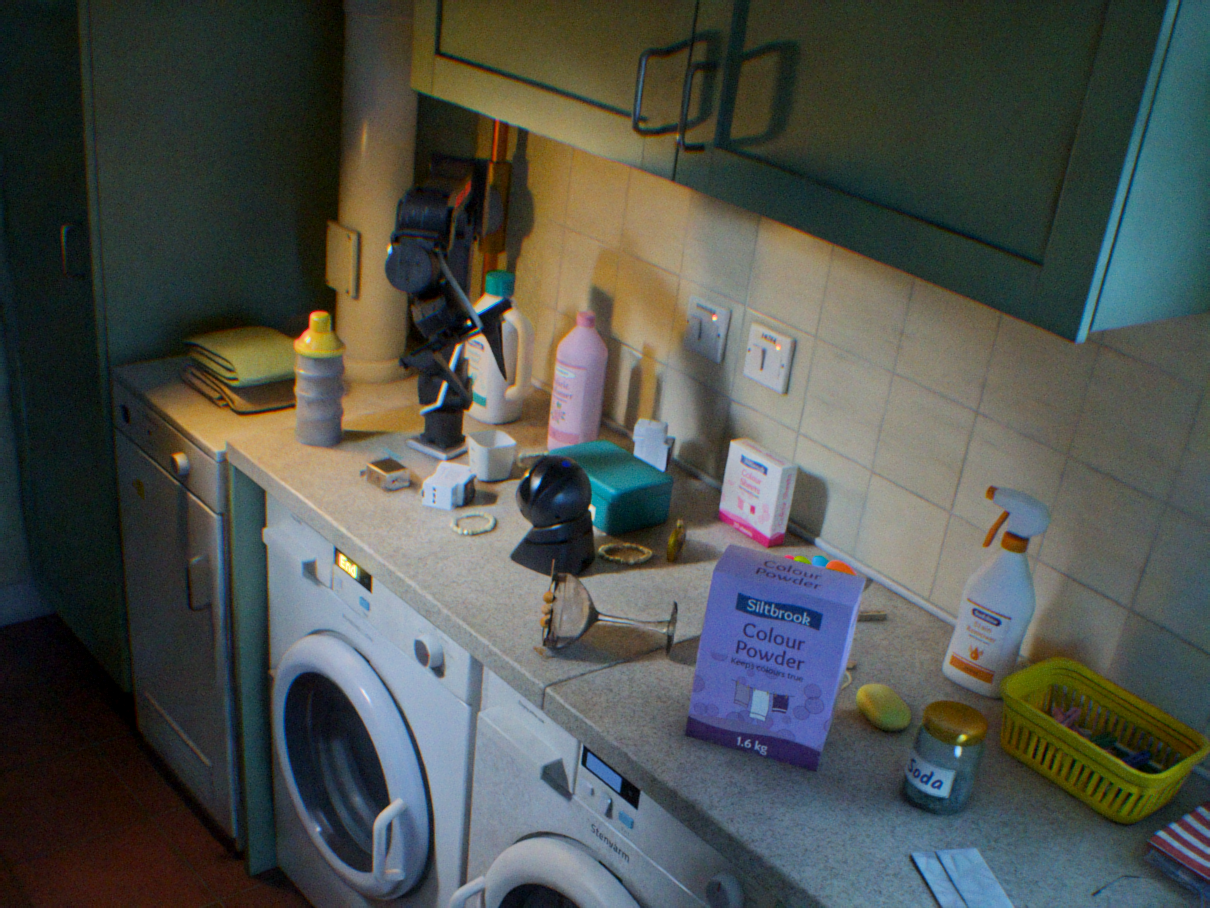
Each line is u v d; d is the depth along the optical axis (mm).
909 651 1909
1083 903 1503
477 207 2023
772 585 1532
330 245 2466
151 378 2478
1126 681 1800
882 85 1440
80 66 2248
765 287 2064
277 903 2658
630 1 1672
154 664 2763
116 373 2490
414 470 2183
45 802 2805
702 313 2163
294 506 2084
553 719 1723
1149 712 1704
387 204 2394
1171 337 1603
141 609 2730
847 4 1439
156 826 2793
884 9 1407
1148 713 1705
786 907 1503
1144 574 1732
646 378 2325
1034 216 1357
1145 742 1716
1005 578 1749
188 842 2766
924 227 1451
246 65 2433
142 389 2431
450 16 1942
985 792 1654
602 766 1762
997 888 1498
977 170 1388
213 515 2327
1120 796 1608
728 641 1583
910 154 1443
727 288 2122
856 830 1560
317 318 2116
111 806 2824
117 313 2524
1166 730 1692
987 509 1886
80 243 2459
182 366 2472
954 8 1345
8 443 3111
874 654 1889
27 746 2948
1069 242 1328
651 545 2069
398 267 1766
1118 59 1227
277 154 2566
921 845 1552
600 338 2206
